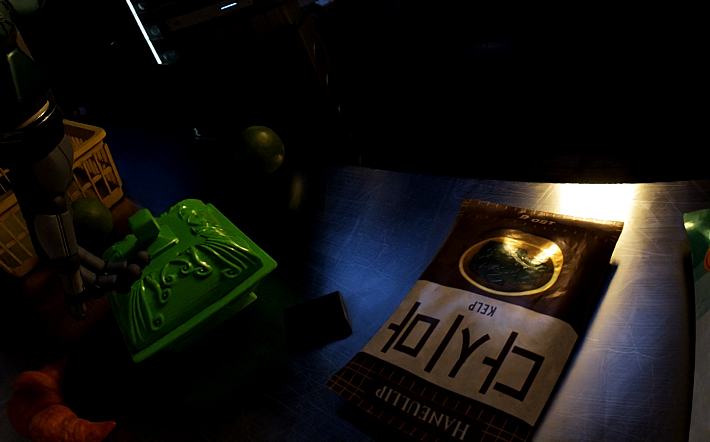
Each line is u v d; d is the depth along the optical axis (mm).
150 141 894
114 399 310
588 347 177
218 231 397
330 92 1068
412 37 2077
